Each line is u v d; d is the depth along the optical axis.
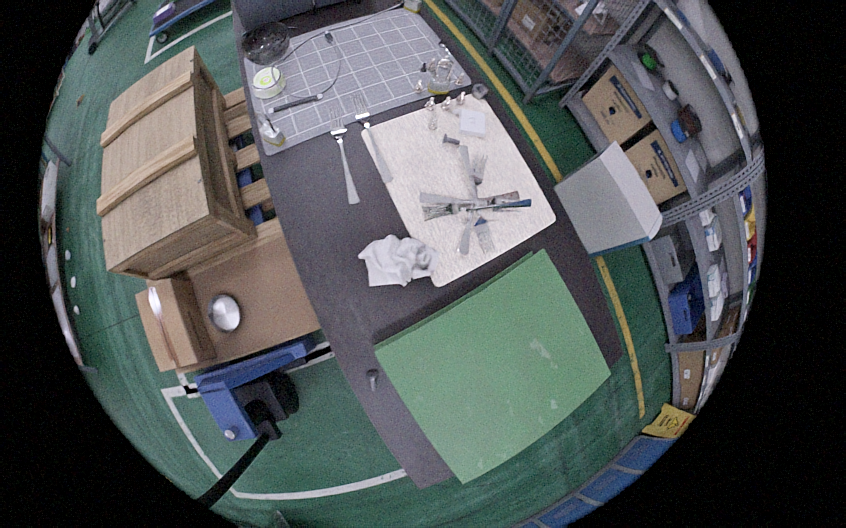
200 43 1.535
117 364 0.838
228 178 0.976
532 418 0.342
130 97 0.783
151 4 1.760
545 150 1.466
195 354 0.760
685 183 0.907
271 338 0.953
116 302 0.973
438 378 0.374
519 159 0.550
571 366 0.376
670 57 0.969
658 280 1.205
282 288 1.017
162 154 0.695
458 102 0.573
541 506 0.788
